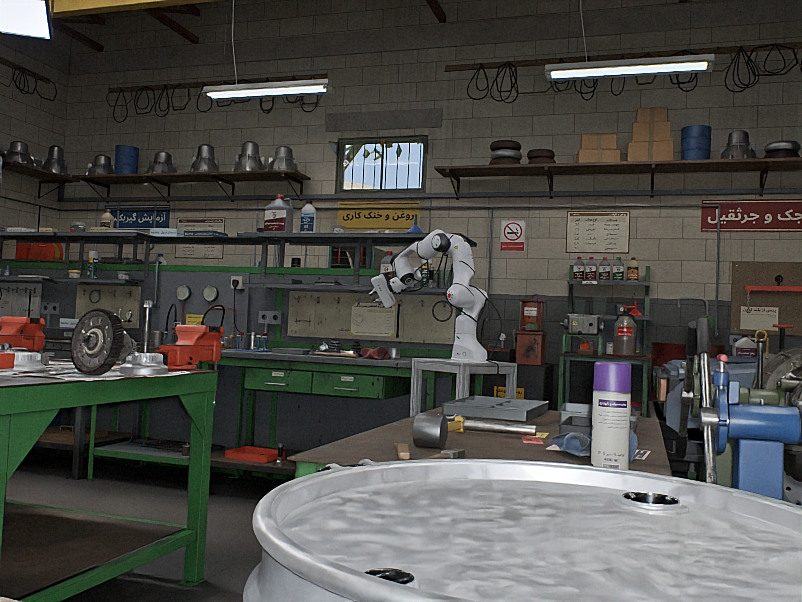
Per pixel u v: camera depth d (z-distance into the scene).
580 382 6.934
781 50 6.576
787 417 1.413
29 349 3.502
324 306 4.942
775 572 0.688
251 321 5.138
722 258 6.625
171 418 5.287
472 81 7.413
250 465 4.385
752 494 0.914
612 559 0.706
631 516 0.883
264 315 5.071
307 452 1.466
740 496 0.923
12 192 8.185
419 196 7.460
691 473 4.612
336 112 7.842
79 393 2.298
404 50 7.644
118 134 8.665
